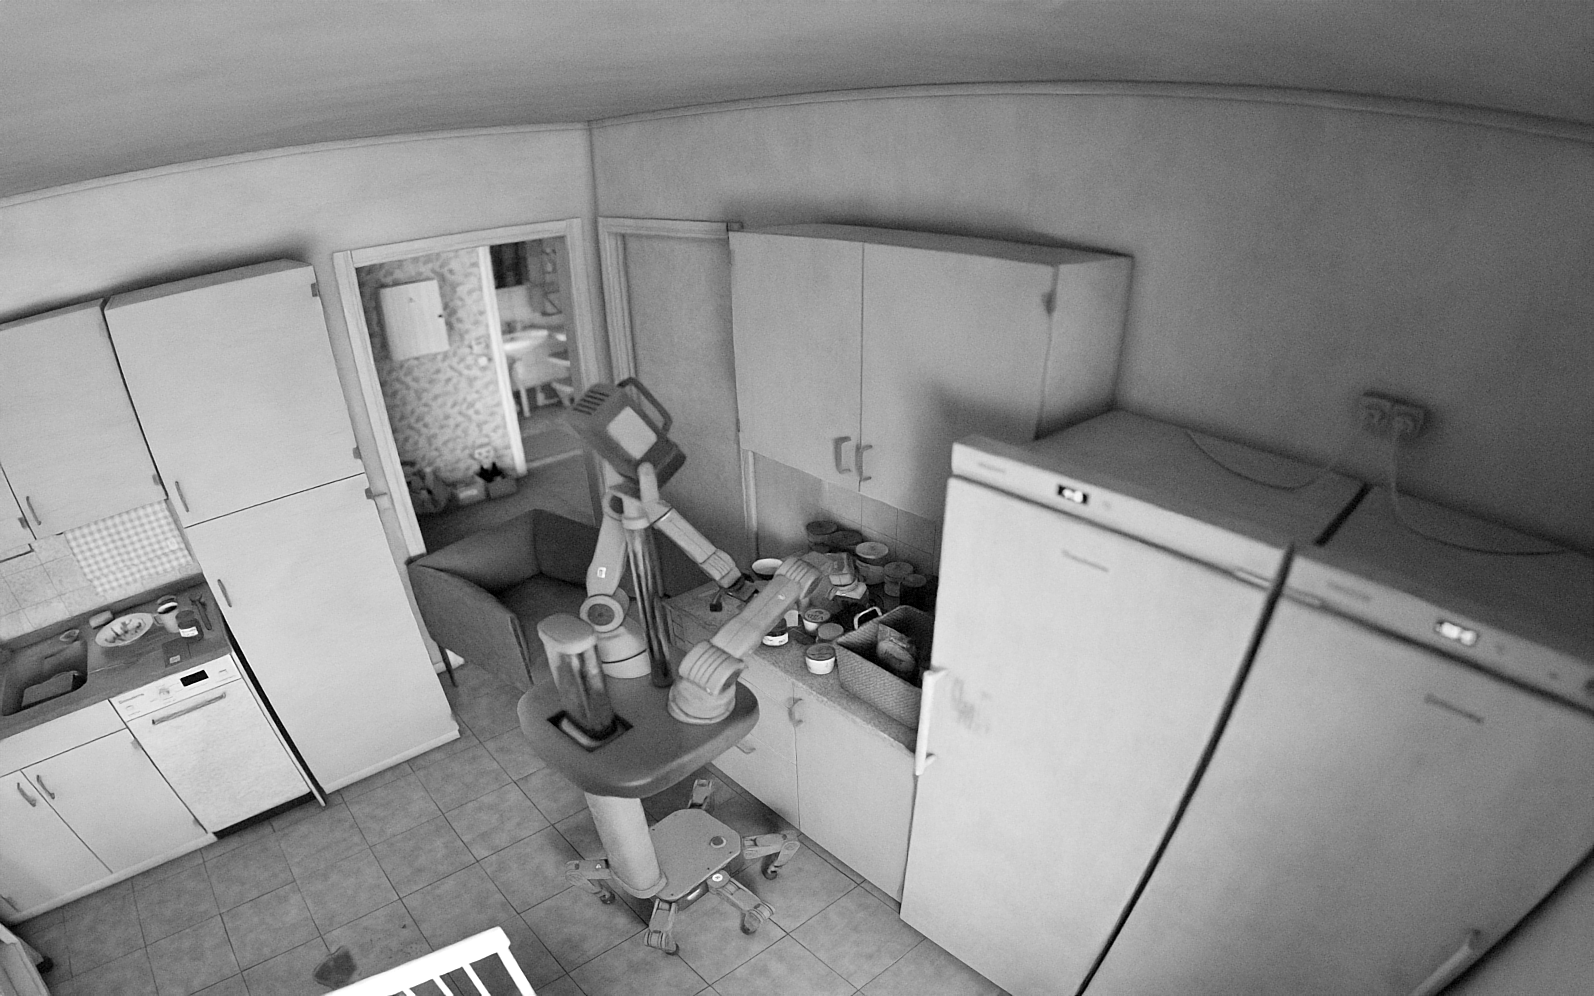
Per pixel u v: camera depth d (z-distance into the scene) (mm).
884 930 2260
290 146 2154
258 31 622
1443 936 986
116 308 1622
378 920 2188
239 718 2288
